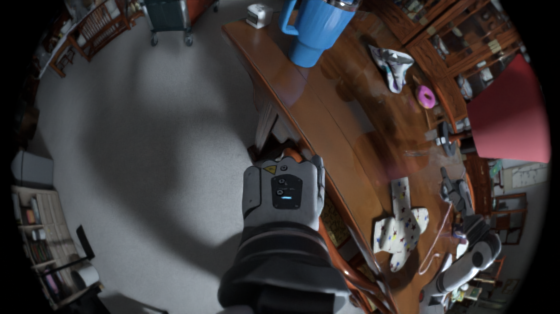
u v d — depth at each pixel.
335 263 0.321
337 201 0.360
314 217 0.123
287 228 0.087
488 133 0.238
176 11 0.772
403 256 0.354
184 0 0.688
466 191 0.204
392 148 0.403
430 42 0.775
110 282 0.654
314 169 0.169
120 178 0.880
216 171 1.072
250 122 1.175
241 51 0.350
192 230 0.971
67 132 0.697
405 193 0.382
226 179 1.079
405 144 0.422
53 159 0.570
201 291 0.896
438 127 0.510
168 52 1.104
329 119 0.366
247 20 0.350
